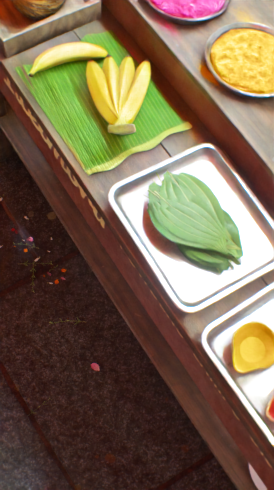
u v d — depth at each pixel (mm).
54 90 1005
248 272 889
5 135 1705
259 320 860
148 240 901
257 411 806
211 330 836
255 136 890
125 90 970
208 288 875
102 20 1079
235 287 859
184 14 956
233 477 1284
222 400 1021
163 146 976
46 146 1236
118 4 1043
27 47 1037
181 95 1011
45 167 1572
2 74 1274
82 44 1011
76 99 1001
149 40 1012
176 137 983
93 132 975
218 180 950
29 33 1010
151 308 1132
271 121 903
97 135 973
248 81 902
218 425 1329
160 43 970
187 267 887
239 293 880
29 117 1245
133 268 1106
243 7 999
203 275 883
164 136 973
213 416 1337
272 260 898
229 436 1321
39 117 985
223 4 984
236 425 1020
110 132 912
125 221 891
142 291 1129
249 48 919
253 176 936
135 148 964
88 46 1012
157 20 974
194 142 981
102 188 937
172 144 977
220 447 1310
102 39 1057
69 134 971
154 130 982
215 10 970
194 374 1095
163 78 1031
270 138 890
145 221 913
